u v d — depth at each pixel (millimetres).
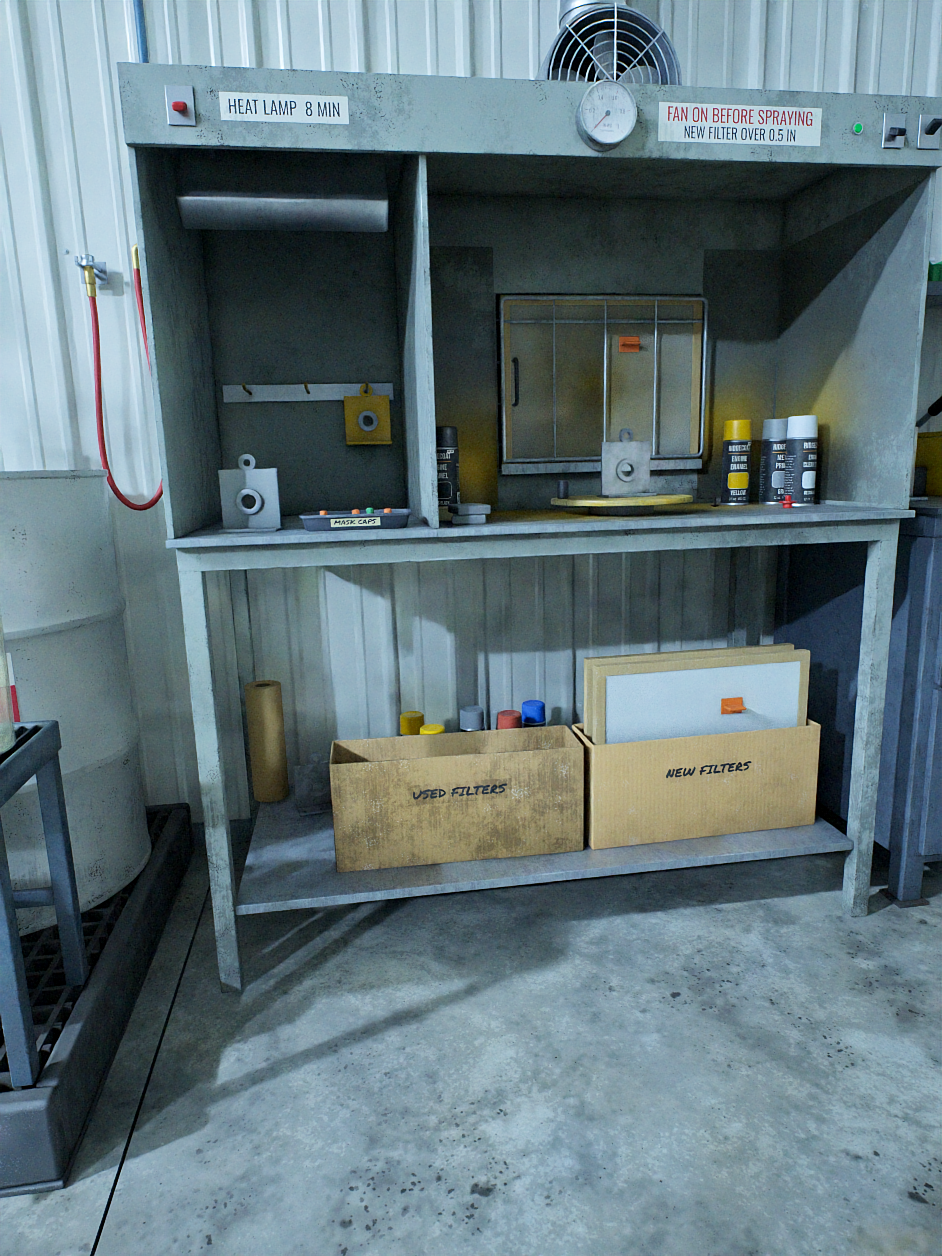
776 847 1715
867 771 1691
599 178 1732
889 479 1610
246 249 1879
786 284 1934
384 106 1280
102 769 1611
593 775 1692
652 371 1934
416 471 1693
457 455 1798
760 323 1975
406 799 1648
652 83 1799
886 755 1838
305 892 1587
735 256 1933
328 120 1271
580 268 1883
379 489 2034
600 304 1882
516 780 1671
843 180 1698
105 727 1622
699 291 1936
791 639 2207
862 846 1726
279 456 1981
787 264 1925
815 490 1863
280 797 2036
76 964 1356
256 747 2000
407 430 1860
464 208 1818
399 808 1650
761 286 1957
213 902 1524
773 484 1895
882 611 1622
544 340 1880
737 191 1842
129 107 1226
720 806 1762
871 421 1654
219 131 1251
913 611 1708
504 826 1688
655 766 1714
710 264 1928
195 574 1401
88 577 1565
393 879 1627
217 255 1872
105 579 1624
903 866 1787
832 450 1790
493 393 1908
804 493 1789
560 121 1325
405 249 1649
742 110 1365
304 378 1954
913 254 1507
